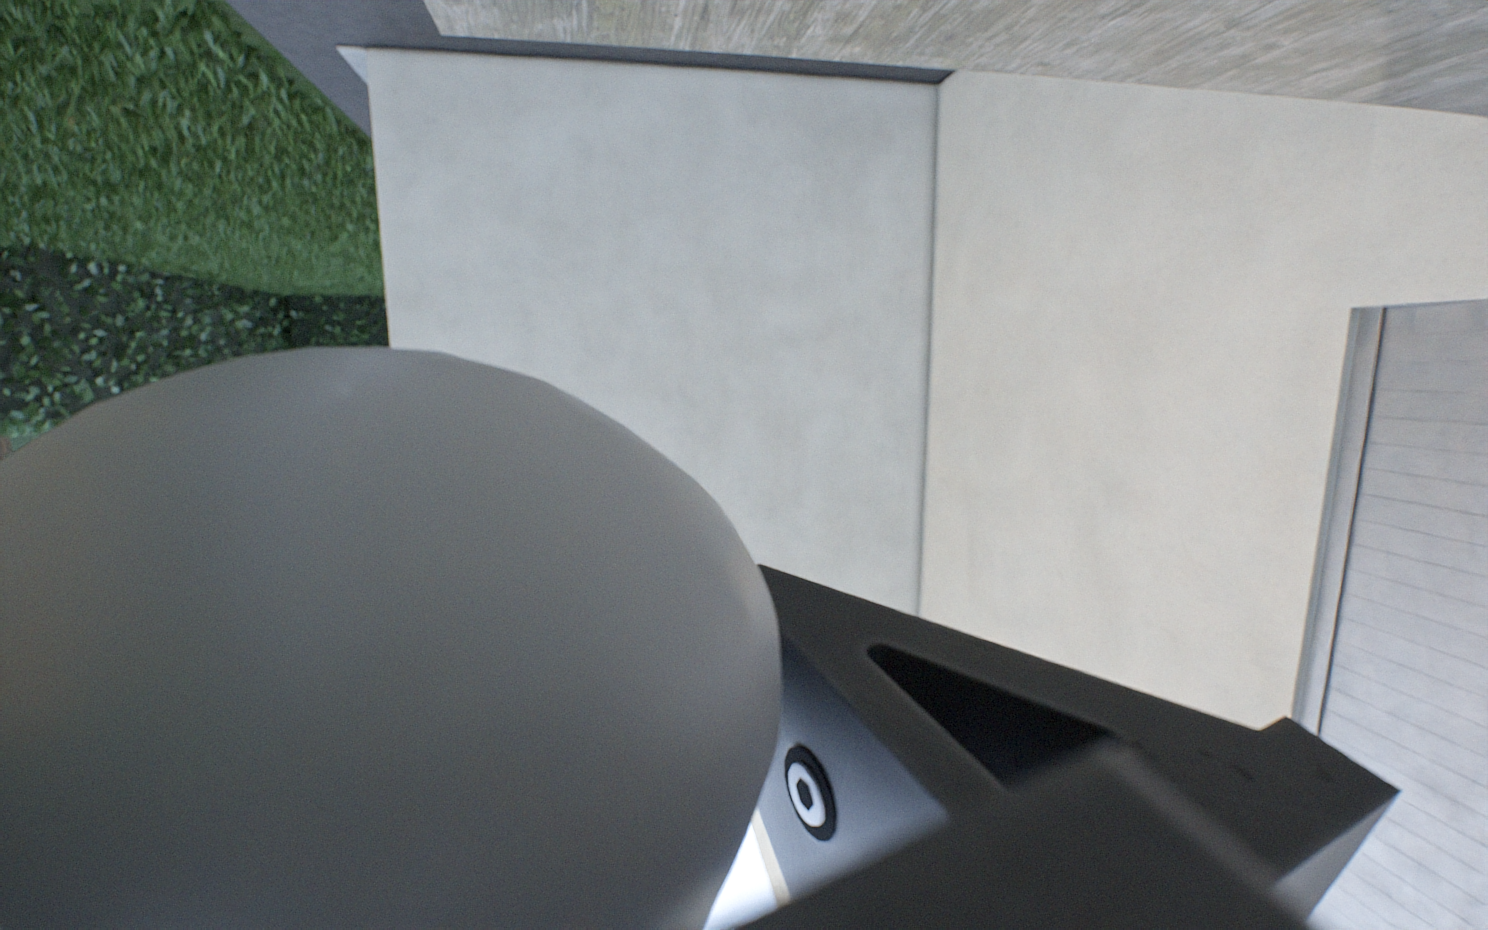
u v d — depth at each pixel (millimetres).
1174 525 1551
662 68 2352
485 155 2297
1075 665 1909
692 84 2379
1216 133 1399
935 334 2650
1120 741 51
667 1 375
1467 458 1029
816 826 60
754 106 2430
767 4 379
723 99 2407
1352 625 1204
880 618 64
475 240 2337
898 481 2778
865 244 2588
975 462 2400
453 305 2360
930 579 2777
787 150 2477
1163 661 1596
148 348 7119
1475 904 1026
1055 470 1967
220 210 4437
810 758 59
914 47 433
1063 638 1957
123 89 2353
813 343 2617
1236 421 1384
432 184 2283
